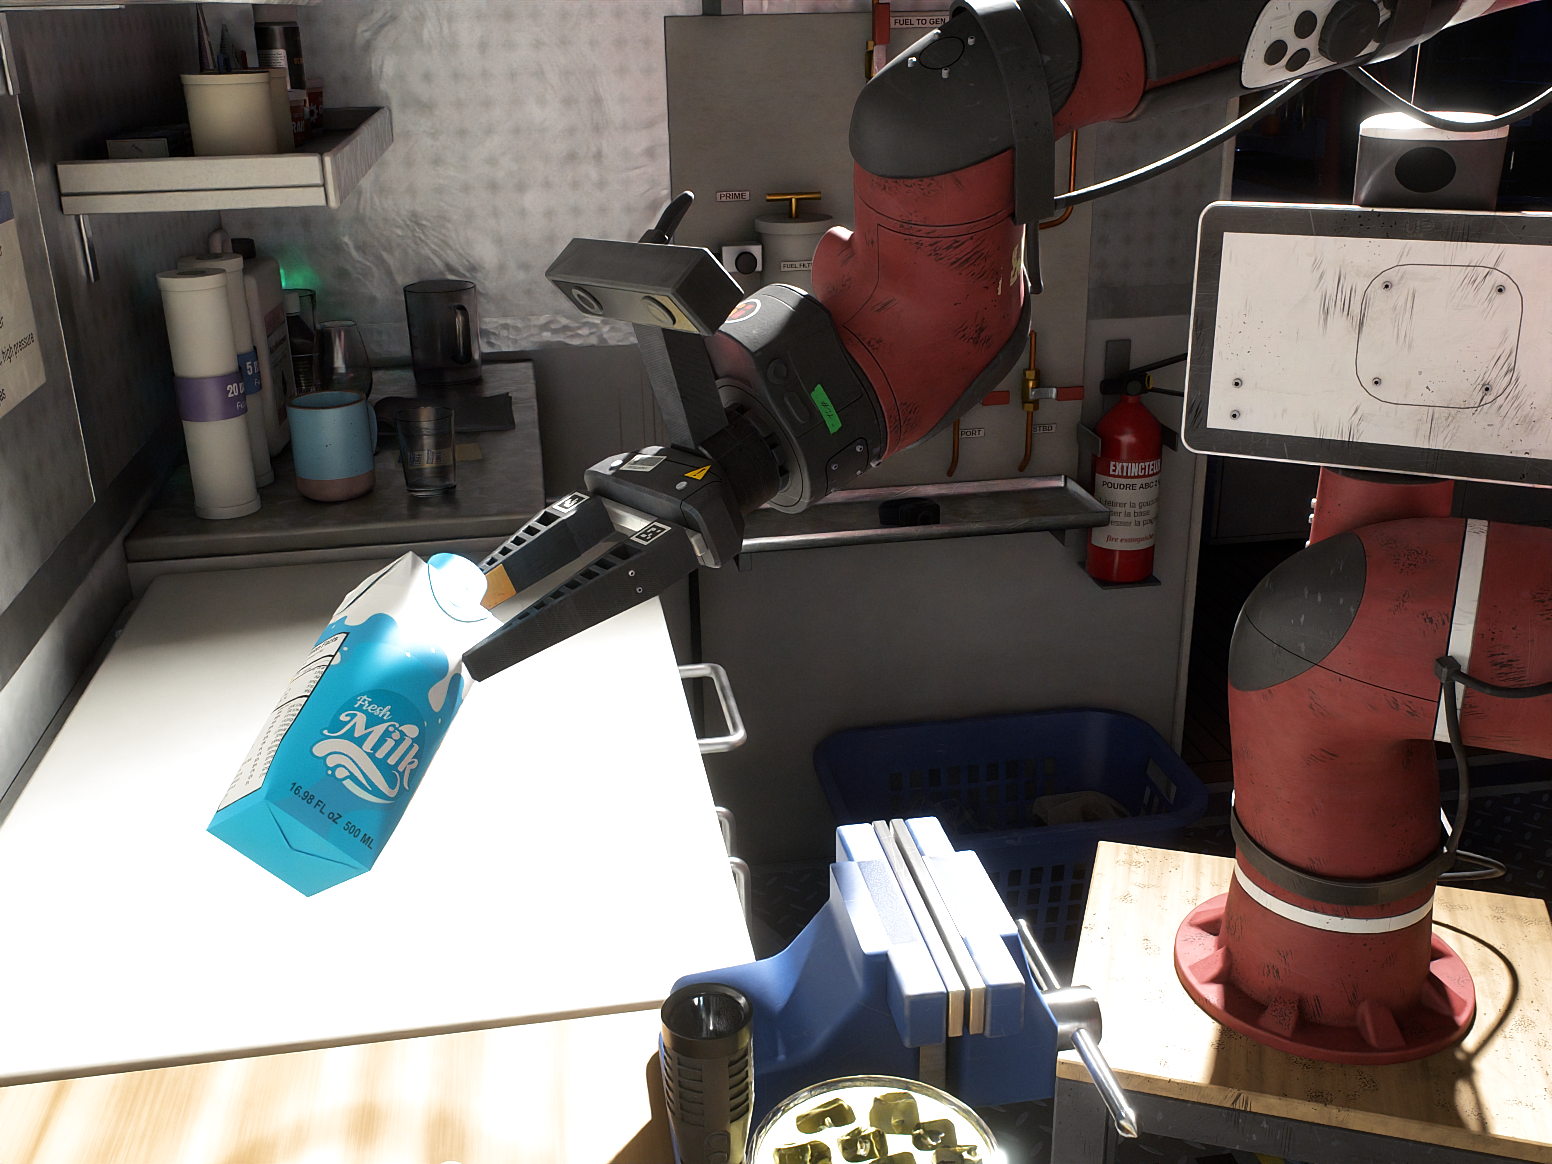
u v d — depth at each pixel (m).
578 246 0.727
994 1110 2.038
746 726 2.535
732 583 2.439
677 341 0.699
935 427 0.782
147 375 1.643
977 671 2.572
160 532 1.513
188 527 1.526
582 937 0.891
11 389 1.201
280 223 2.128
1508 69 11.753
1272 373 0.954
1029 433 2.373
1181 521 2.534
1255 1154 1.951
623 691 1.212
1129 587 2.422
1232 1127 1.007
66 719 1.238
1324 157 4.009
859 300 0.751
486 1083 0.762
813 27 2.141
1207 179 2.331
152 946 0.891
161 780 1.085
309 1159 0.714
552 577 1.459
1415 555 0.870
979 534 2.246
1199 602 3.738
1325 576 0.893
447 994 0.842
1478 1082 0.997
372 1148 0.720
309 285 2.165
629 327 2.263
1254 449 0.975
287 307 1.879
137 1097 0.757
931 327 0.744
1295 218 0.918
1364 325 0.921
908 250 0.719
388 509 1.569
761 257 2.164
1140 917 1.183
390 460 1.741
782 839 2.626
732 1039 0.506
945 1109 0.582
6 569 1.168
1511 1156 0.952
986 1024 0.633
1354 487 0.948
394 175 2.131
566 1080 0.763
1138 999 1.086
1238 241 0.936
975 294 0.737
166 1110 0.748
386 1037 0.815
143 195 1.384
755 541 2.190
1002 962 0.641
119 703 1.209
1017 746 2.562
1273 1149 1.004
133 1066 0.796
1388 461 0.942
